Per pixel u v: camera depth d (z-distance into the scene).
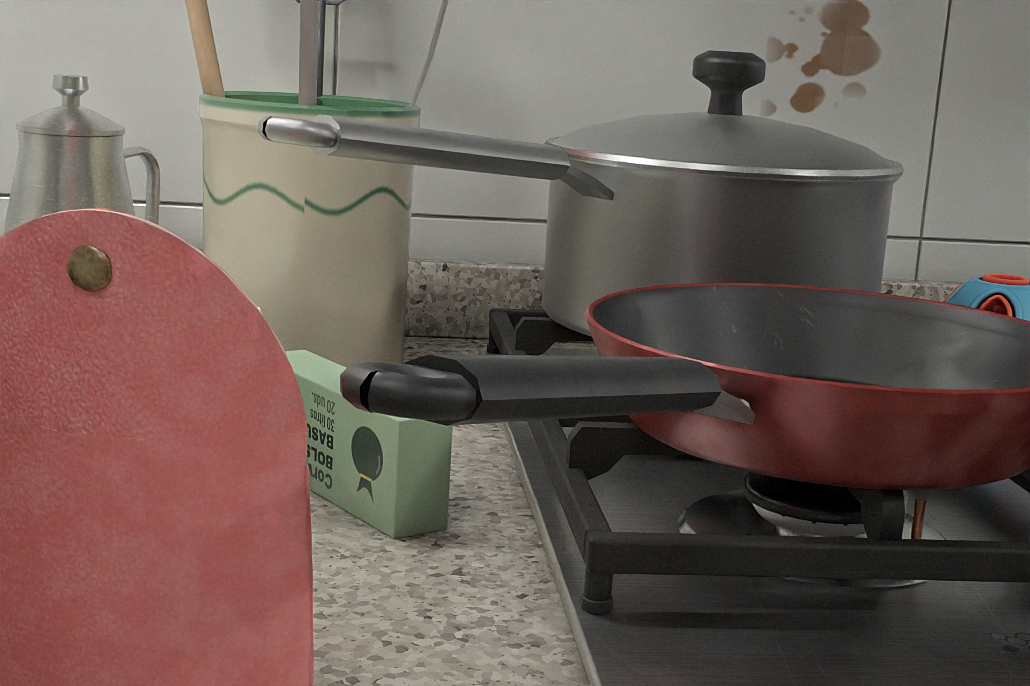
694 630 0.484
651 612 0.497
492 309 0.879
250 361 0.379
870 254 0.718
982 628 0.502
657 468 0.665
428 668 0.457
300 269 0.749
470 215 0.944
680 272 0.688
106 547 0.391
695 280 0.687
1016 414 0.487
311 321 0.757
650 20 0.929
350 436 0.589
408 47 0.916
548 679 0.454
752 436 0.499
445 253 0.948
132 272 0.369
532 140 0.938
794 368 0.654
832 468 0.496
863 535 0.581
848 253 0.703
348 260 0.756
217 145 0.753
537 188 0.945
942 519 0.618
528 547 0.570
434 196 0.939
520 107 0.932
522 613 0.505
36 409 0.384
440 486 0.577
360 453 0.584
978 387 0.615
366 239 0.760
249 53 0.907
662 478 0.650
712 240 0.682
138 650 0.399
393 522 0.568
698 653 0.466
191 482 0.386
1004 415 0.485
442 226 0.944
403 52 0.917
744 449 0.505
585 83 0.933
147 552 0.391
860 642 0.484
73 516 0.391
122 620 0.397
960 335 0.632
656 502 0.616
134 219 0.365
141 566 0.392
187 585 0.393
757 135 0.706
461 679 0.451
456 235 0.946
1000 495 0.658
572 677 0.457
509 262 0.953
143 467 0.384
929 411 0.476
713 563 0.493
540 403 0.366
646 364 0.426
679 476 0.655
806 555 0.496
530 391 0.361
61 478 0.388
